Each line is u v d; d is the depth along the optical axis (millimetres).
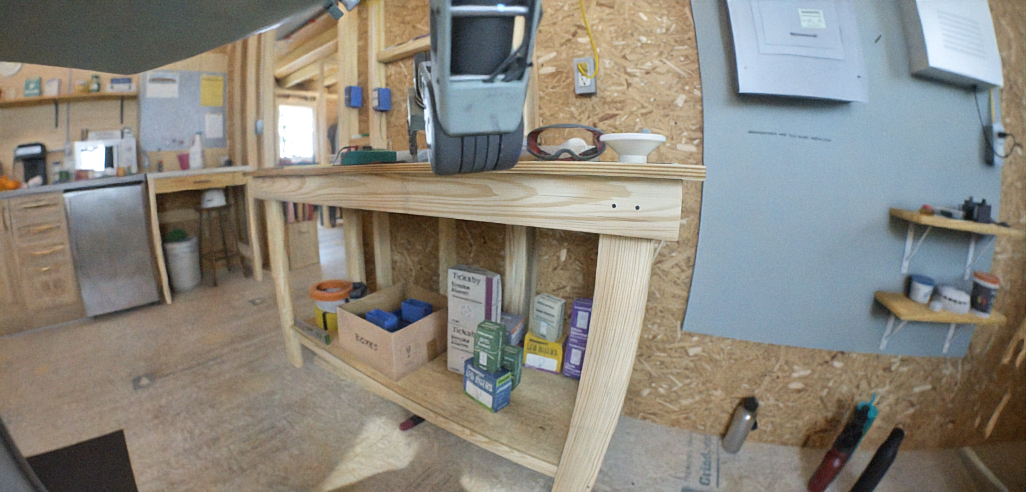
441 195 653
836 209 456
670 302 821
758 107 581
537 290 1111
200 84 2431
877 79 303
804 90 435
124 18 127
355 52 1653
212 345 1455
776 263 591
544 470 650
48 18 91
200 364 1274
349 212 1553
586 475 542
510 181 554
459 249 1415
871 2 246
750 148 616
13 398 635
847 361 418
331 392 1186
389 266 1693
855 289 413
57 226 1311
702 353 756
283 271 1268
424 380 945
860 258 404
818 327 495
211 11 152
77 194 1387
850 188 420
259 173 1129
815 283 508
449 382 931
